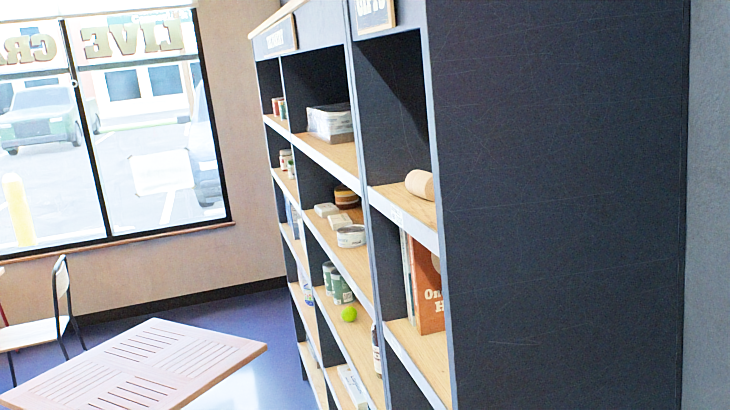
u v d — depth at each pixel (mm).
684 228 874
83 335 4399
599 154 810
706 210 833
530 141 779
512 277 815
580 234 829
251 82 4494
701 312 874
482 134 760
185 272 4666
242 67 4455
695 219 855
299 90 2092
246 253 4759
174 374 2138
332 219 1928
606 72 787
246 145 4582
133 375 2165
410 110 1132
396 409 1261
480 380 837
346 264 1569
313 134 1963
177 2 4231
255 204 4695
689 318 899
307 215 2109
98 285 4517
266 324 4234
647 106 814
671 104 823
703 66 797
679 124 833
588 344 872
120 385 2104
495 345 831
